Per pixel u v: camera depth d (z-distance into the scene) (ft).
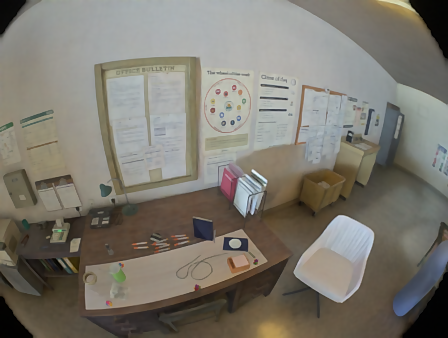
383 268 4.857
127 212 5.078
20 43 1.812
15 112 2.717
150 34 3.810
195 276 3.436
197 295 3.017
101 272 3.154
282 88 6.260
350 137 9.268
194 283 3.274
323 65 6.651
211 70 4.965
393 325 1.965
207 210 5.504
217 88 5.291
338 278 3.793
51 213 4.394
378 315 2.949
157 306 2.695
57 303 3.361
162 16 3.677
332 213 8.823
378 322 2.650
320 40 6.007
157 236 4.210
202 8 3.955
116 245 3.976
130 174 5.193
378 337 1.960
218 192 6.397
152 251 3.971
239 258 3.711
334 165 10.240
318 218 8.558
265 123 6.603
